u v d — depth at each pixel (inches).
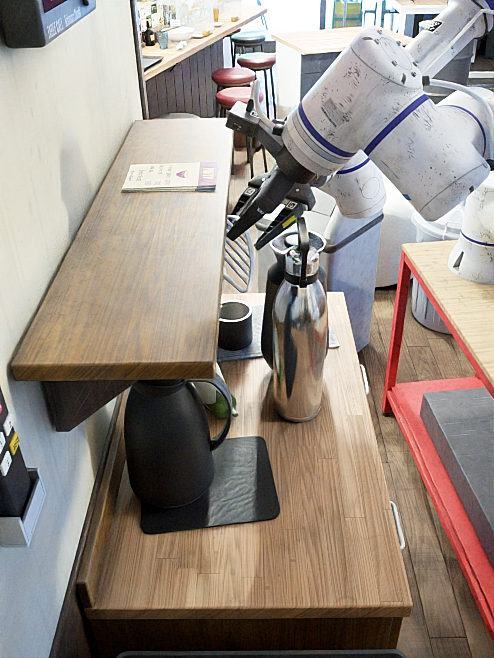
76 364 25.09
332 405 47.77
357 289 98.76
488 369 59.04
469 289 70.79
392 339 87.54
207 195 38.64
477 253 70.96
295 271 39.82
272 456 43.61
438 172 29.41
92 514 36.77
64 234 33.22
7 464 22.31
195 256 32.22
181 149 45.67
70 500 33.49
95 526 36.18
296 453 43.79
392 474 85.87
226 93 157.75
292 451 43.95
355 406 47.61
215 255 32.26
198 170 41.67
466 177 29.28
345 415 46.83
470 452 75.48
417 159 29.54
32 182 28.54
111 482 39.27
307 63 157.77
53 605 30.38
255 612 34.65
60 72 32.81
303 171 33.79
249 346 53.89
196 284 29.93
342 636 36.56
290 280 40.40
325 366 51.67
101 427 40.35
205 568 36.47
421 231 106.28
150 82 161.15
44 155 30.20
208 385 46.65
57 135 32.22
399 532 42.93
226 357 52.69
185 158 44.11
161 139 47.64
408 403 88.84
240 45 221.30
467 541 69.84
